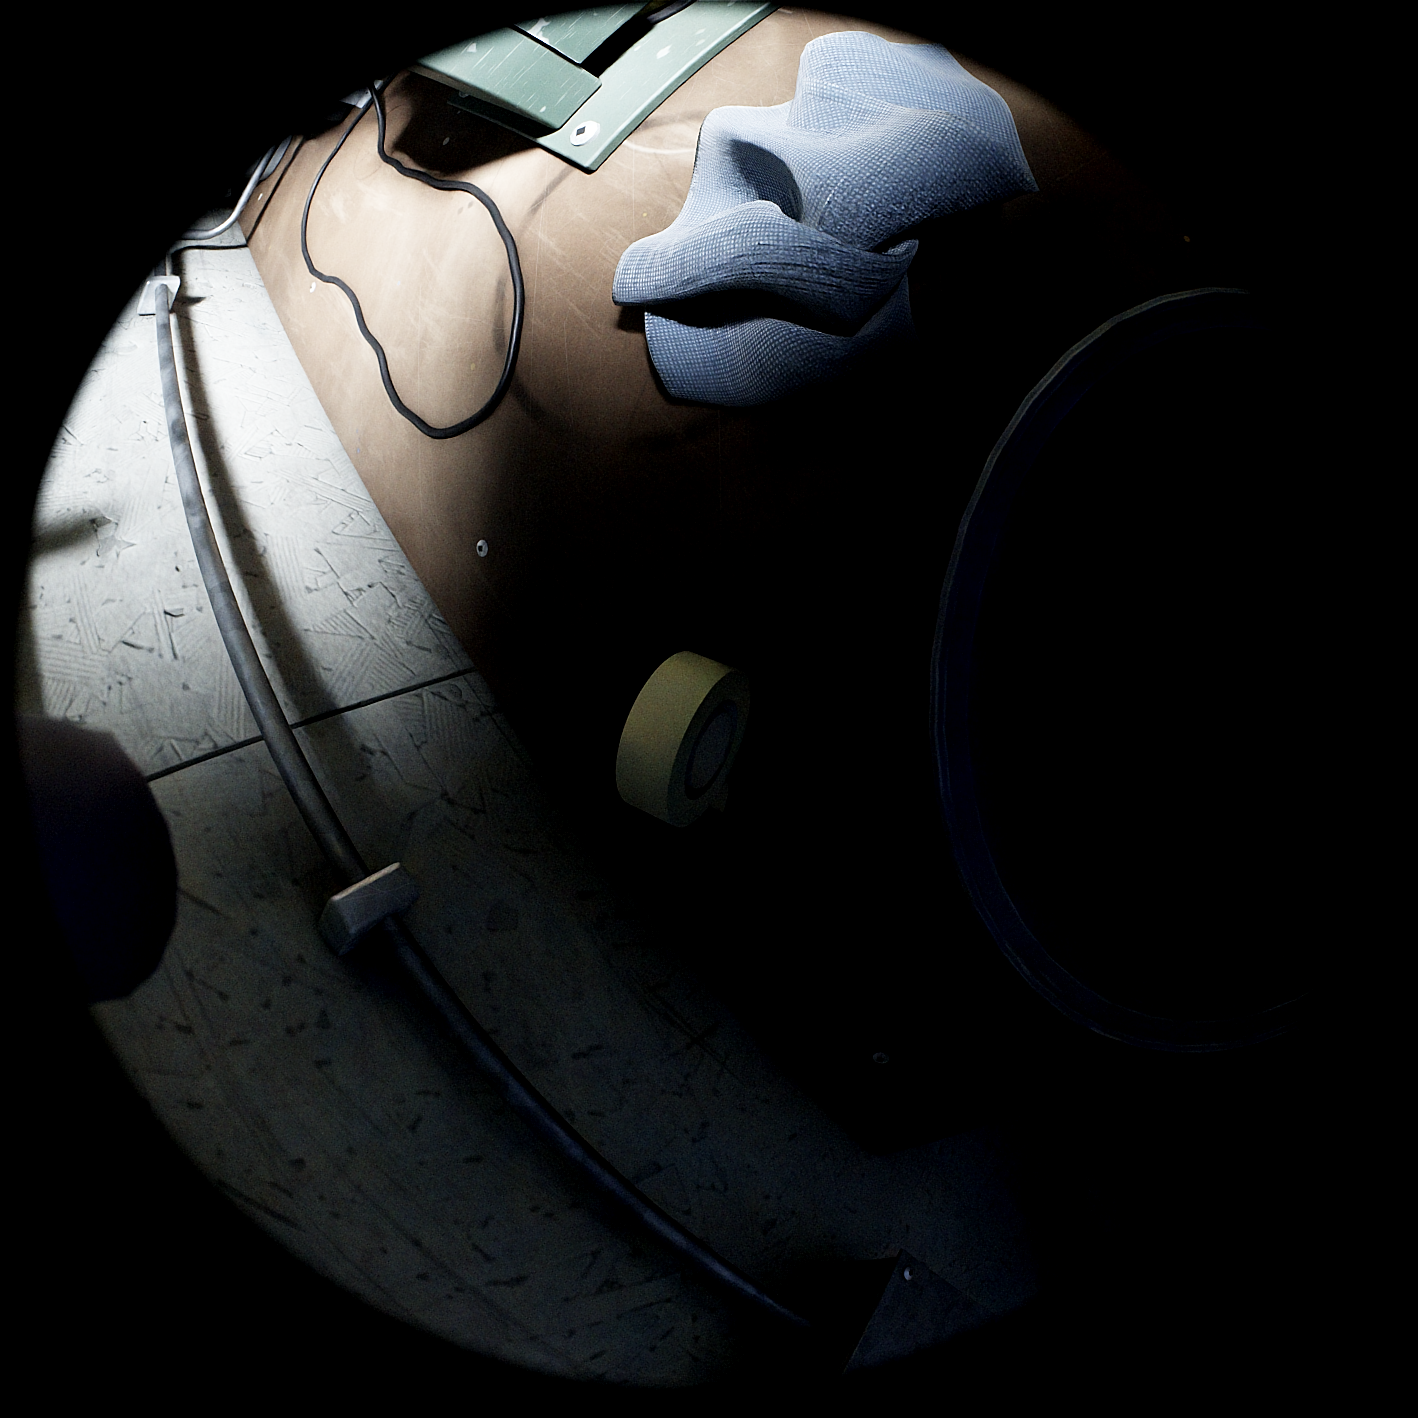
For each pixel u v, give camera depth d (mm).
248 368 292
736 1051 257
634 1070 219
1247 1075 248
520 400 245
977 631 111
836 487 195
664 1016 246
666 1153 200
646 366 215
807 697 218
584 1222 159
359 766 222
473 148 222
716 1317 150
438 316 257
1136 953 120
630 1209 151
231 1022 129
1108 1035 103
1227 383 89
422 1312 99
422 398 273
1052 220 132
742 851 246
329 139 278
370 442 300
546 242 219
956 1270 222
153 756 155
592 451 234
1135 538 150
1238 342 69
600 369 224
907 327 149
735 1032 264
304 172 299
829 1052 251
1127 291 129
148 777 151
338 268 291
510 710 288
